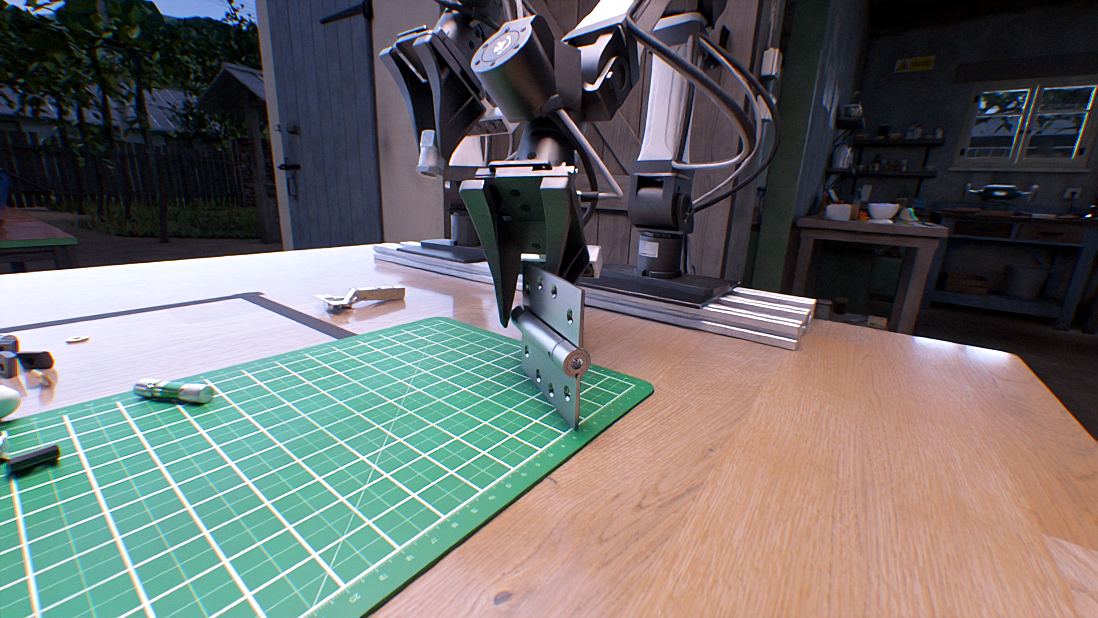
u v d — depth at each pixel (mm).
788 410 351
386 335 469
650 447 291
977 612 183
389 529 209
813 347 503
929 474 276
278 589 176
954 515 240
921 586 194
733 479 262
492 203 346
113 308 526
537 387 364
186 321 493
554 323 320
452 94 500
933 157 4334
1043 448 312
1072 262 3927
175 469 243
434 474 249
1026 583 199
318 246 2767
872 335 559
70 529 200
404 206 2231
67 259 1546
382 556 193
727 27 1193
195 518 210
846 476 270
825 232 2295
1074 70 3717
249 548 194
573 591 184
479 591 182
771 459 284
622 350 466
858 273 3320
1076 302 3536
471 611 174
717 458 282
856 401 372
